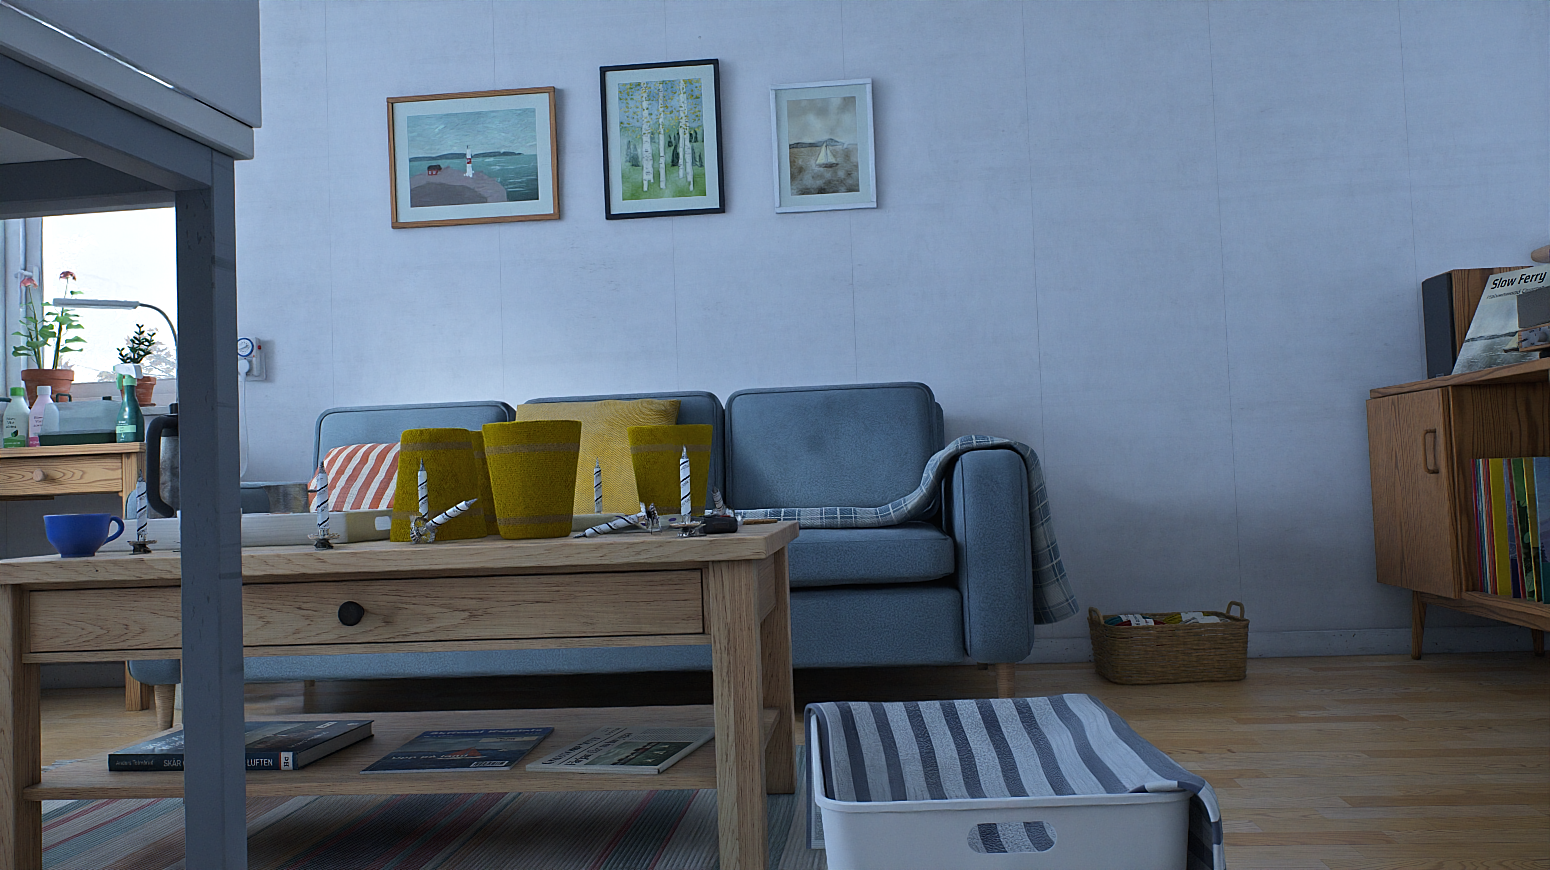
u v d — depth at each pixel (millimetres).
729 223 3742
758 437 3404
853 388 3445
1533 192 3540
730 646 1675
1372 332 3563
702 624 1699
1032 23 3688
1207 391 3596
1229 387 3591
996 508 2733
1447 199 3561
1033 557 2819
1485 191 3552
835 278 3706
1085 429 3622
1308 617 3544
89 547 1842
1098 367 3627
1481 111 3563
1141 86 3651
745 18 3765
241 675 904
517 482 1850
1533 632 3376
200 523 886
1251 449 3578
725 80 3762
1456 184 3560
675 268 3751
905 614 2760
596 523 2112
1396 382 3551
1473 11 3577
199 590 884
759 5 3763
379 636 1737
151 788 1759
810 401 3419
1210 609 3569
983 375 3655
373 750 1946
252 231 3874
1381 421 3406
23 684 1785
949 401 3661
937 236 3685
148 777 1814
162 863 1908
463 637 1727
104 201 921
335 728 2002
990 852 1244
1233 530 3573
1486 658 3376
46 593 1784
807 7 3750
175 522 1998
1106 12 3670
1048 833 1257
